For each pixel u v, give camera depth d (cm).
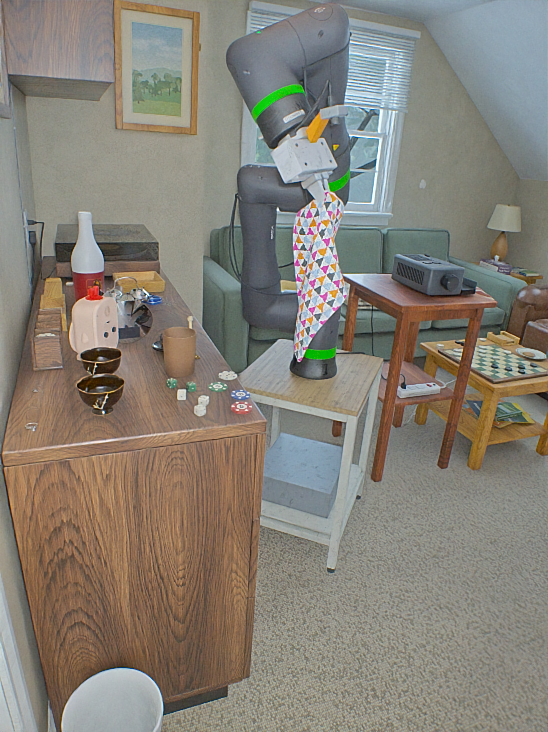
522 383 211.1
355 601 154.6
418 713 122.8
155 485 90.4
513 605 156.1
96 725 102.9
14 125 142.5
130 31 190.3
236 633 113.1
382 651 138.9
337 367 169.7
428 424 262.4
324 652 137.6
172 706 118.3
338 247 331.2
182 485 92.5
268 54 85.9
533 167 373.4
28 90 160.7
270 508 170.1
